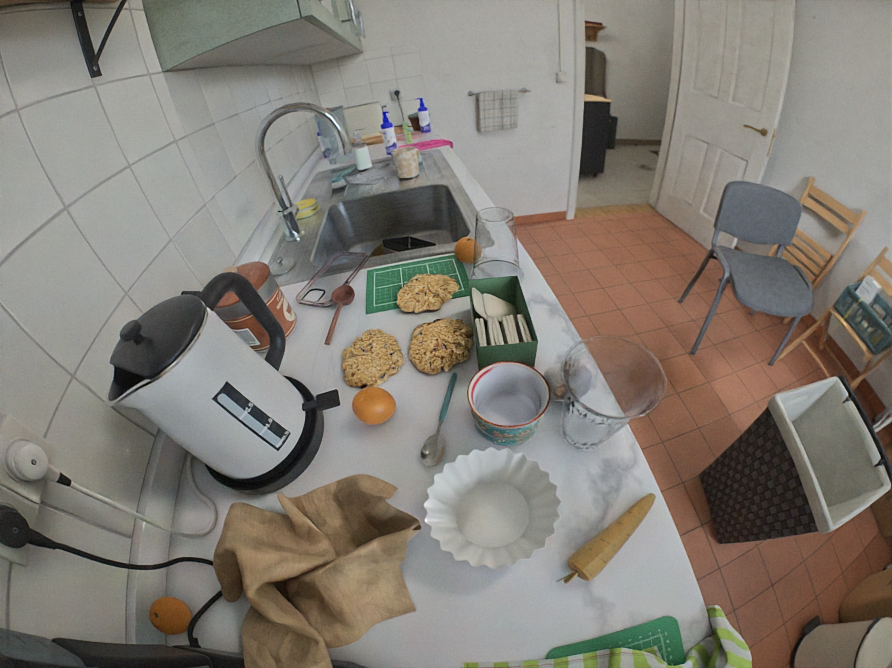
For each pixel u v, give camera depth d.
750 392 1.202
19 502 0.100
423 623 0.222
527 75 1.630
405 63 1.499
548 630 0.205
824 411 0.625
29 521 0.101
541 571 0.250
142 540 0.231
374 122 1.554
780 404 0.598
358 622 0.205
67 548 0.118
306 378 0.455
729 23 0.989
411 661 0.192
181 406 0.227
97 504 0.203
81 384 0.236
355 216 0.963
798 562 0.603
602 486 0.304
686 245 2.095
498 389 0.387
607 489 0.301
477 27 1.381
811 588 0.496
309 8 0.360
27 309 0.173
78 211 0.244
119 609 0.151
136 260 0.355
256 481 0.323
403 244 0.838
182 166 0.464
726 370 1.317
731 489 0.780
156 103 0.365
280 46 0.590
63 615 0.084
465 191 0.862
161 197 0.411
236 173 0.672
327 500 0.321
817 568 0.542
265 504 0.319
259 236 0.747
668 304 1.687
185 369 0.223
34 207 0.175
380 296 0.567
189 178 0.488
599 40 2.916
